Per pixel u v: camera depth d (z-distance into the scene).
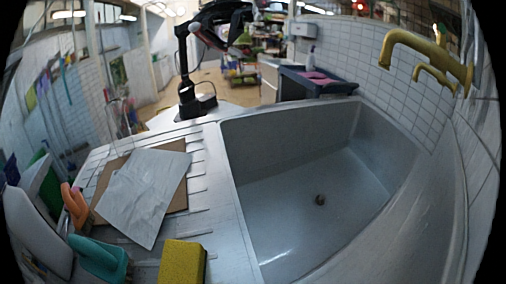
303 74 0.925
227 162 0.371
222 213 0.271
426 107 0.338
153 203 0.267
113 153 0.401
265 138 0.624
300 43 1.286
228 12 0.291
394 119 0.565
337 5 3.699
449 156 0.080
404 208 0.212
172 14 3.477
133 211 0.245
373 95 0.687
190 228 0.245
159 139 0.459
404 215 0.200
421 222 0.088
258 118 0.567
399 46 0.409
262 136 0.614
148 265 0.177
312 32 1.008
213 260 0.204
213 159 0.384
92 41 0.693
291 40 1.257
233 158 0.622
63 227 0.142
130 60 2.426
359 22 0.610
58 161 0.716
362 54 0.683
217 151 0.407
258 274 0.186
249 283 0.178
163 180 0.316
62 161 0.756
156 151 0.396
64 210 0.177
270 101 1.471
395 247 0.128
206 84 3.827
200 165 0.368
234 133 0.566
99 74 0.911
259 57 3.525
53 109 0.500
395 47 0.436
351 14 5.563
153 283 0.158
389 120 0.548
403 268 0.059
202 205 0.283
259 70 3.818
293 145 0.699
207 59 5.369
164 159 0.370
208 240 0.230
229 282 0.179
